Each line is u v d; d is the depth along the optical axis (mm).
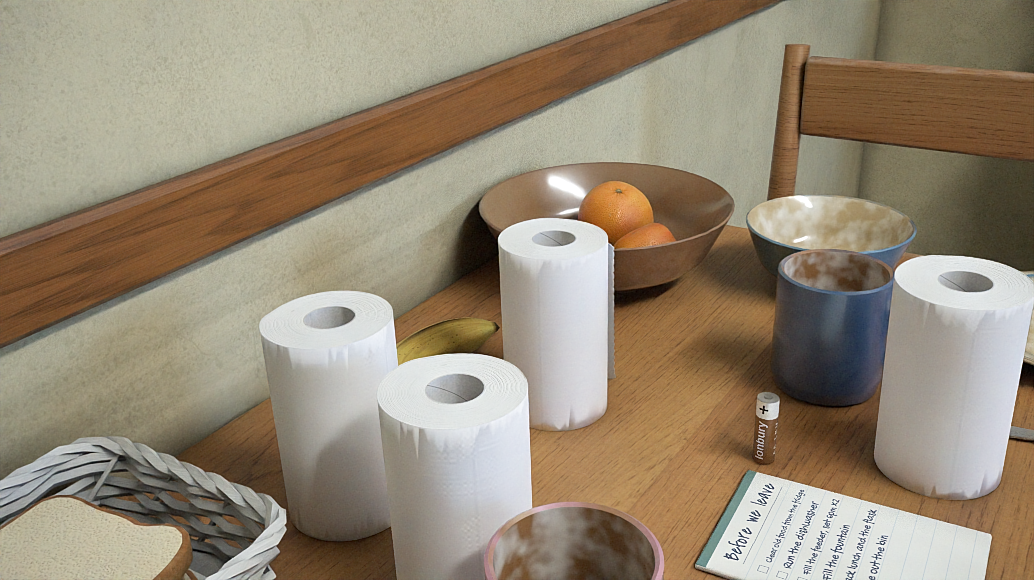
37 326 579
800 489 634
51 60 570
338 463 585
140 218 624
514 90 958
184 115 656
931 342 588
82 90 590
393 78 827
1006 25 2031
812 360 715
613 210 938
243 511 552
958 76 1031
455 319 808
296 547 606
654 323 861
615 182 963
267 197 712
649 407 737
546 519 483
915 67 1053
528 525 479
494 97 931
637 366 794
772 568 568
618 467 669
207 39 659
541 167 1063
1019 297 578
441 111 866
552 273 659
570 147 1108
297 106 740
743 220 1666
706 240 859
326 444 579
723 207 930
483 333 812
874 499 629
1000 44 2049
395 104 816
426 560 511
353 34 776
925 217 2264
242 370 748
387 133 810
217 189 671
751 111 1588
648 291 921
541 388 699
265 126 718
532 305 673
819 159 1984
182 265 661
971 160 2164
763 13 1542
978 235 2216
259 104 708
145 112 630
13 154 563
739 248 1006
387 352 581
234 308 728
